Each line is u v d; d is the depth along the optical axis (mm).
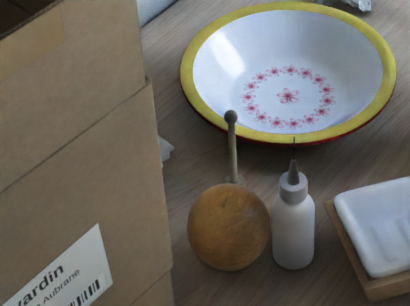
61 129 541
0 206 525
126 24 550
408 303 776
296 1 1116
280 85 989
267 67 1013
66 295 606
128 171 608
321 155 914
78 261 602
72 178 565
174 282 802
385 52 959
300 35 1023
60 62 518
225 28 1009
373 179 886
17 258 554
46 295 589
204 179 895
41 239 564
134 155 606
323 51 1013
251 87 989
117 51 553
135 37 561
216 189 776
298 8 1028
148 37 1073
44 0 631
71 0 506
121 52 556
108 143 580
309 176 893
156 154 625
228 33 1010
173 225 852
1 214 528
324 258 816
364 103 916
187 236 841
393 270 747
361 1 1087
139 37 564
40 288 582
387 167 898
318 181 887
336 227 795
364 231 807
